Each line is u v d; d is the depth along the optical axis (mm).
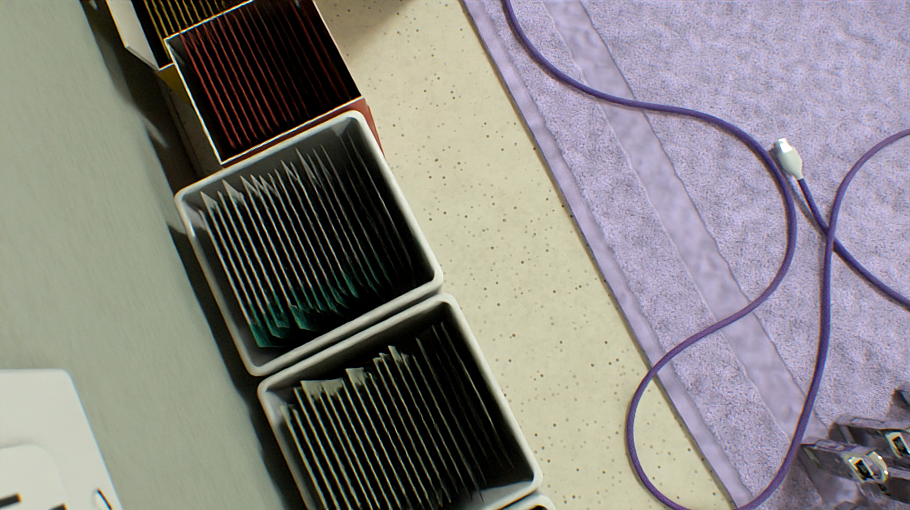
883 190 381
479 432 322
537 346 363
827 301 363
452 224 375
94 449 141
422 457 245
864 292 369
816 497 347
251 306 250
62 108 227
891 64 396
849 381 359
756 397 356
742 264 370
